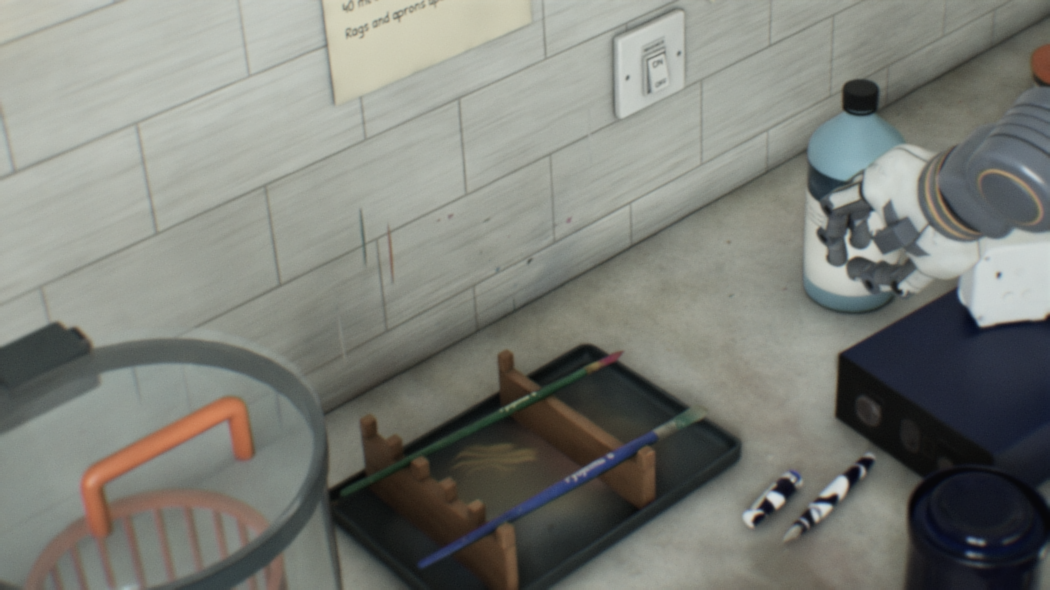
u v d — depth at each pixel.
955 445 1.376
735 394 1.532
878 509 1.397
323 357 1.506
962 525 1.247
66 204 1.270
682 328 1.618
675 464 1.449
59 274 1.288
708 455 1.457
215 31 1.306
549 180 1.624
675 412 1.504
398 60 1.437
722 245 1.735
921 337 1.477
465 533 1.327
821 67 1.857
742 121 1.795
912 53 1.968
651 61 1.637
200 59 1.306
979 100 1.968
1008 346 1.461
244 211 1.388
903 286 1.175
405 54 1.440
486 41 1.498
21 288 1.269
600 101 1.633
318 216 1.444
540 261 1.657
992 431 1.367
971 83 2.003
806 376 1.549
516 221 1.613
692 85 1.718
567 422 1.439
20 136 1.223
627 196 1.711
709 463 1.448
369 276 1.509
